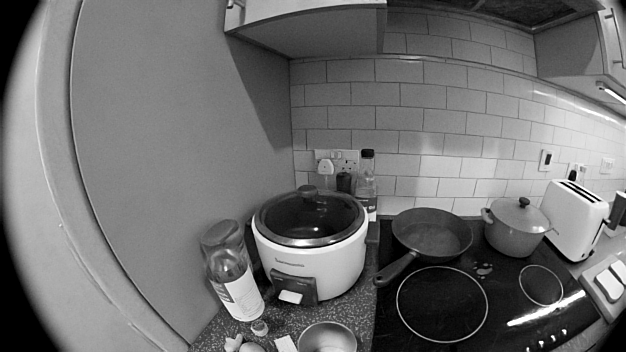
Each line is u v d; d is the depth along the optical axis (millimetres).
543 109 413
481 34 416
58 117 63
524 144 473
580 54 166
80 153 90
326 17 281
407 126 570
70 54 58
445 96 514
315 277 294
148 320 146
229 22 278
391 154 606
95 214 109
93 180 107
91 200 102
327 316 300
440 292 315
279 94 551
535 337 117
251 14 266
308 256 278
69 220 76
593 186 366
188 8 194
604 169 311
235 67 347
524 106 439
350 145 628
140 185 174
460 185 577
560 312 123
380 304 315
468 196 579
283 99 580
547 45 291
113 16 86
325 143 645
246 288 200
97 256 105
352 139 621
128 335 287
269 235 301
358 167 633
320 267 289
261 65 439
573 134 378
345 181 593
